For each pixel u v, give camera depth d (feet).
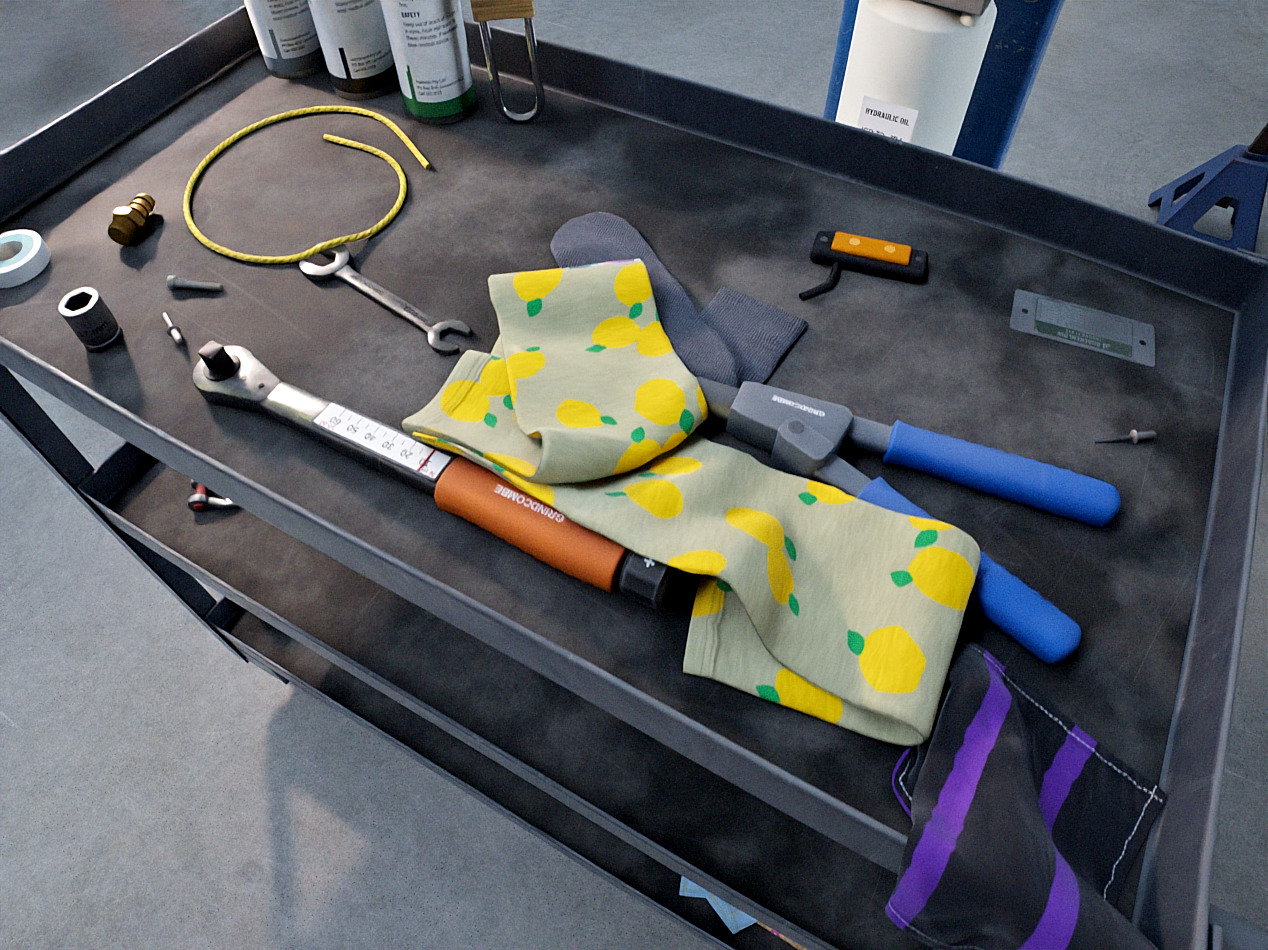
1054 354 1.815
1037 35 3.326
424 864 3.757
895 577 1.416
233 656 4.361
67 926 3.595
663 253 2.032
